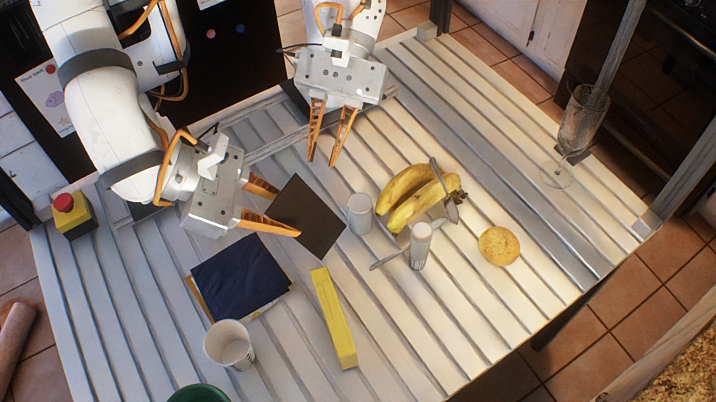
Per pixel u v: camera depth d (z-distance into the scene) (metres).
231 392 0.724
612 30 1.624
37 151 1.647
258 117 1.058
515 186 0.937
